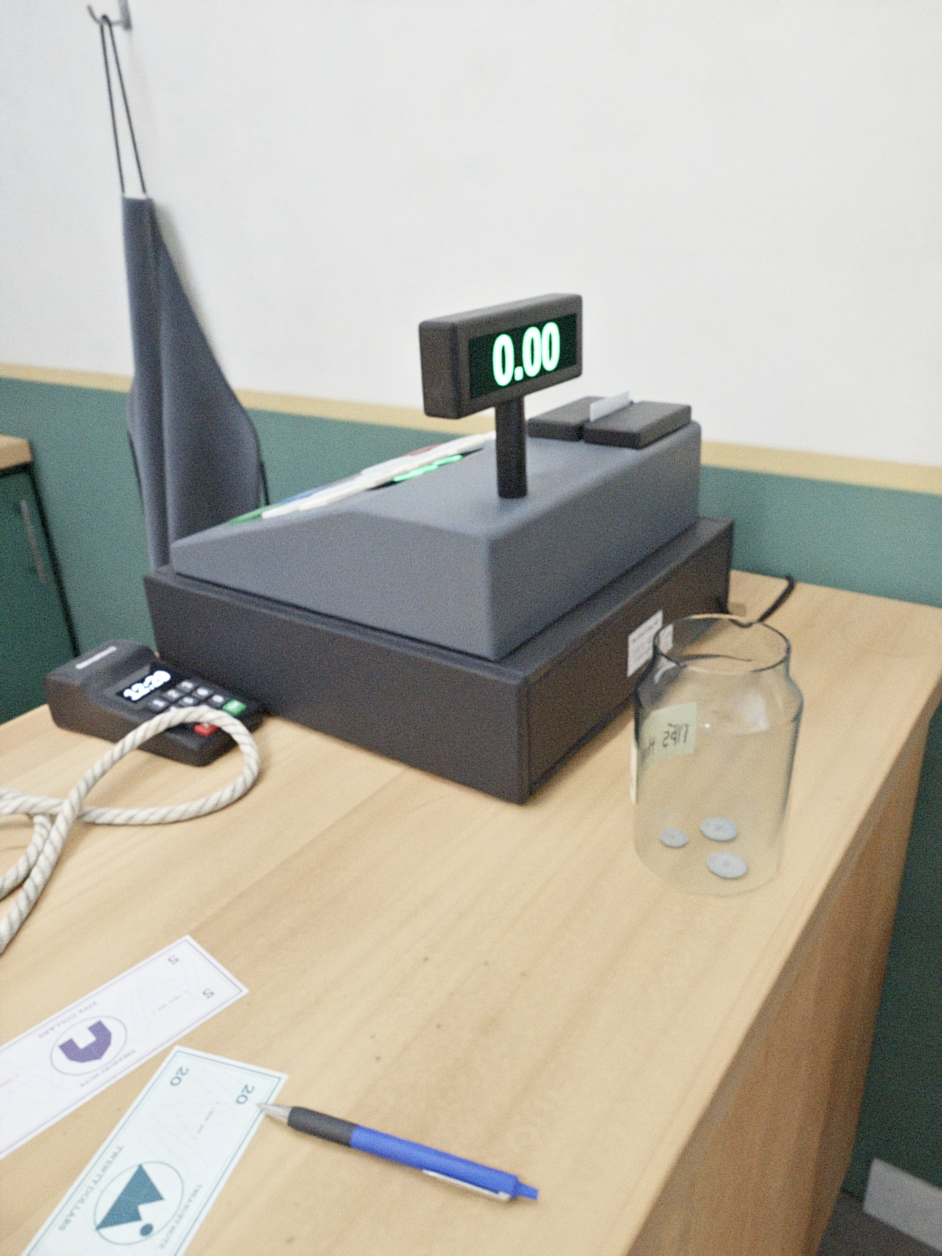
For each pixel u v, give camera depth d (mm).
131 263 1368
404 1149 429
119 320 1564
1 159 1588
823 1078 910
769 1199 799
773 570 1062
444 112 1089
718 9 889
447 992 525
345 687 731
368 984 533
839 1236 1291
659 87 944
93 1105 469
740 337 988
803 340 953
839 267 910
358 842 650
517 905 586
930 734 1027
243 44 1217
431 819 670
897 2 808
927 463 928
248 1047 497
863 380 934
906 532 964
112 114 1341
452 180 1115
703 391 1033
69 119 1456
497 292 1135
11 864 644
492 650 651
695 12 901
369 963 547
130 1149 446
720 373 1015
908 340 898
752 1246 778
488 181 1089
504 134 1057
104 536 1829
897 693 801
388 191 1172
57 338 1682
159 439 1469
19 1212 421
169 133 1347
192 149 1333
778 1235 884
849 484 979
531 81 1017
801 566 1041
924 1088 1200
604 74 970
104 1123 460
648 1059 479
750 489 1043
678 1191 444
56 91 1450
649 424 792
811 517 1015
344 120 1171
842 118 863
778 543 1047
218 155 1309
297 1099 467
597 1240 399
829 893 605
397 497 691
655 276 1017
